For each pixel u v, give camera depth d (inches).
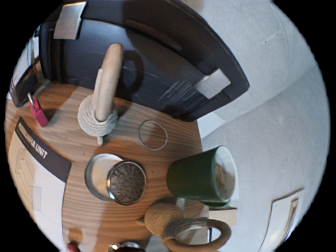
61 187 2.44
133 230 3.58
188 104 7.59
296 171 8.62
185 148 8.78
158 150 7.11
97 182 3.95
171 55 4.10
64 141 3.56
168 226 3.00
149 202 5.08
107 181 3.65
